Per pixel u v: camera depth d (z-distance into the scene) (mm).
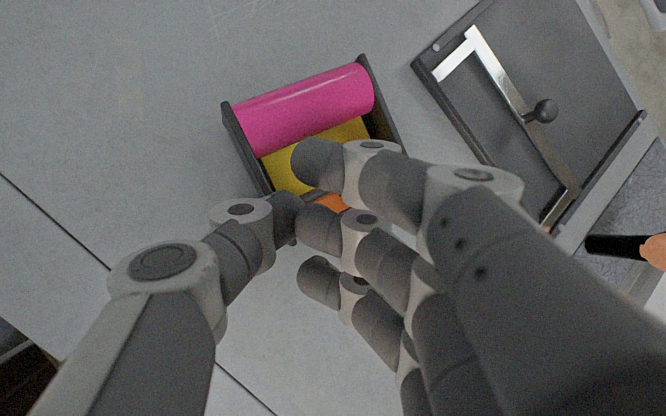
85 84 202
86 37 202
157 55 215
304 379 243
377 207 97
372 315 120
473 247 54
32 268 191
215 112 226
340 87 213
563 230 335
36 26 194
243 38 233
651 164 382
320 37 252
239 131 193
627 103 357
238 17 233
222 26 229
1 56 188
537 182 311
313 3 251
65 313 196
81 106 201
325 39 254
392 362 109
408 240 275
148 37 214
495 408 54
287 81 243
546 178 315
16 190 190
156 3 215
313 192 220
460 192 69
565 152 324
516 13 306
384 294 105
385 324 114
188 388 62
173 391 58
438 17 289
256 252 114
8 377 580
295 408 241
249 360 231
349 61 260
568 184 313
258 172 196
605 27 1540
